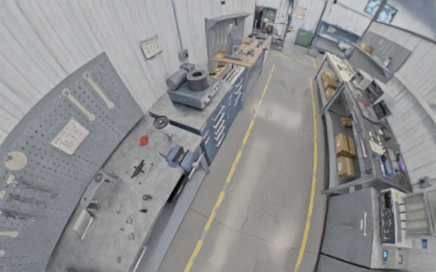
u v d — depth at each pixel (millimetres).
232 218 1352
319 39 4789
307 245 1140
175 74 934
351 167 1355
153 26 732
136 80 845
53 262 289
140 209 611
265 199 1476
